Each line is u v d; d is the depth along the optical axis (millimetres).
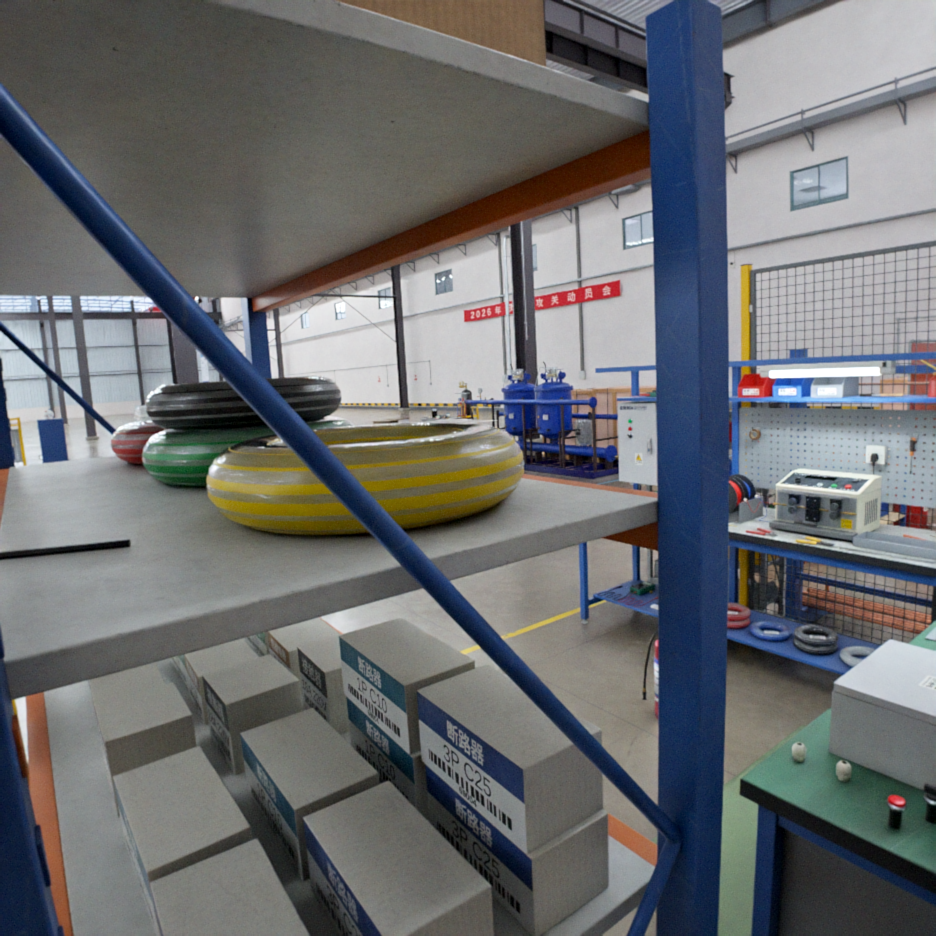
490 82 374
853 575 4649
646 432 3982
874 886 1097
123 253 241
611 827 605
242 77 348
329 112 404
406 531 437
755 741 2683
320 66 342
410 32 335
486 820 521
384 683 646
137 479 780
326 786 574
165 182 517
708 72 427
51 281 907
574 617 4206
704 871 508
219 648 911
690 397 454
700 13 417
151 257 248
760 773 1236
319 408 719
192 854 495
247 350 1260
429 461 421
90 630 280
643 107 450
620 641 3789
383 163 509
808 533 2956
